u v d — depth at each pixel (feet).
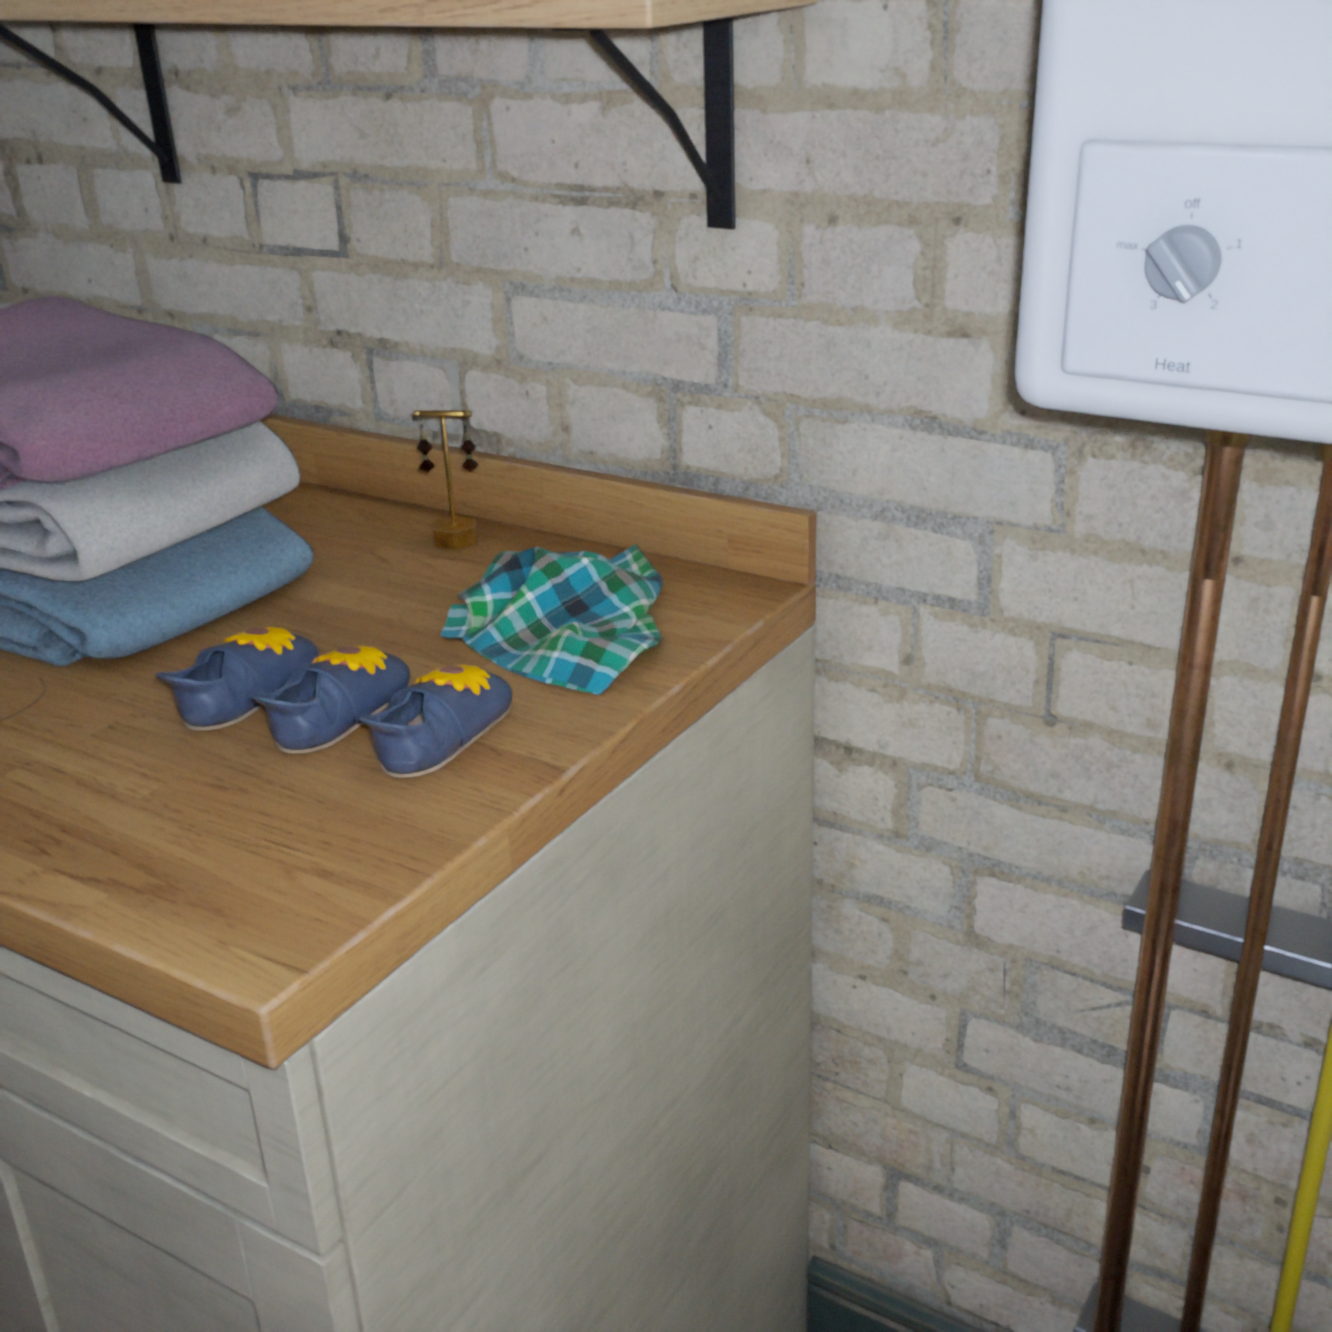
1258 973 3.520
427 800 3.051
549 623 3.726
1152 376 2.362
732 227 3.710
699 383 3.988
